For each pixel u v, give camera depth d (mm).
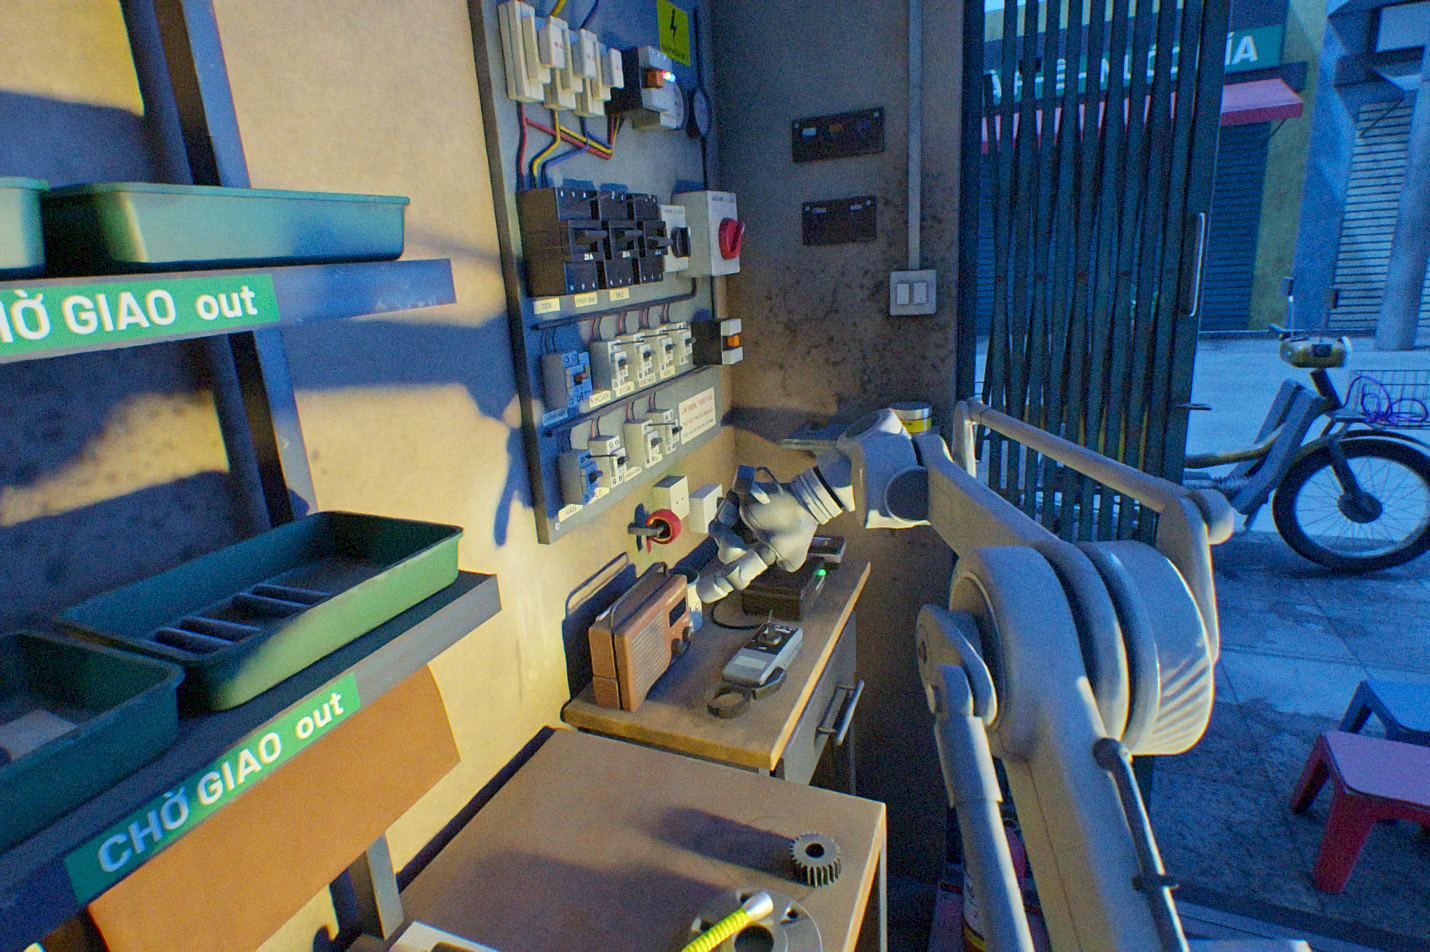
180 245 358
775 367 1563
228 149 541
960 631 356
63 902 311
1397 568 3063
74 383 506
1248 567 3167
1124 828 281
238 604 511
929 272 1362
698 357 1369
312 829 484
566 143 983
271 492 604
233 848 439
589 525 1112
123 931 386
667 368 1206
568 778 913
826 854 746
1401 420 2844
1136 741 328
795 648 1146
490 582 552
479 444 882
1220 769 2028
